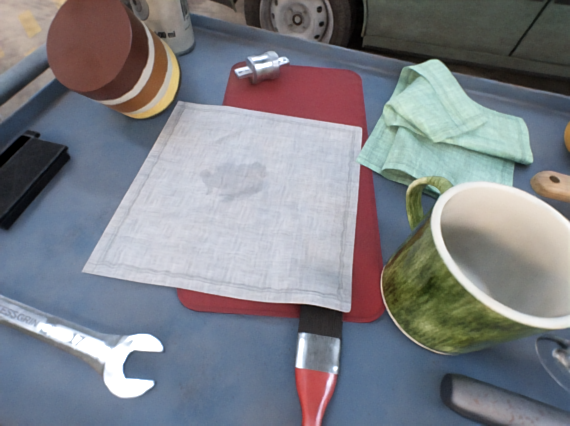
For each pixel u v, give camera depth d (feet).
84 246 0.839
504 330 0.539
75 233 0.857
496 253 0.761
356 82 1.264
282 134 1.081
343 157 1.040
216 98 1.183
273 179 0.975
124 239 0.851
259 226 0.883
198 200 0.918
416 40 4.928
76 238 0.850
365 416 0.670
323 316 0.739
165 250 0.837
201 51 1.335
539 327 0.497
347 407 0.676
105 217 0.888
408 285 0.667
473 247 0.802
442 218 0.737
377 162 1.042
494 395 0.634
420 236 0.628
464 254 0.835
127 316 0.750
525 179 1.050
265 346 0.731
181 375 0.691
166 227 0.876
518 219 0.682
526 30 4.540
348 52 1.306
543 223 0.647
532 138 1.157
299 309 0.770
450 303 0.571
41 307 0.752
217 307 0.762
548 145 1.142
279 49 1.376
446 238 0.820
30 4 6.763
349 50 1.300
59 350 0.705
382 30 4.929
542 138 1.160
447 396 0.653
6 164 0.904
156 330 0.737
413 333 0.717
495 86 1.244
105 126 1.074
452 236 0.808
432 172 0.989
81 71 0.864
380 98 1.235
